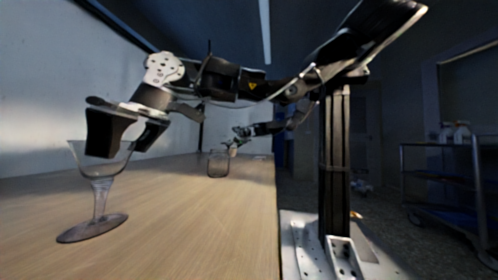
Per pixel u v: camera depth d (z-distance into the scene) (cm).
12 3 39.0
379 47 22.7
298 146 214.2
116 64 64.7
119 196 28.0
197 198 28.0
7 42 38.5
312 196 149.7
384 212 118.5
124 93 68.7
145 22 159.7
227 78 22.1
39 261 13.1
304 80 22.3
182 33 183.7
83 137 54.1
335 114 34.7
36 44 42.9
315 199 142.0
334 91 35.0
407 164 159.4
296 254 32.9
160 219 20.4
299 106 50.6
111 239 16.2
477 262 69.7
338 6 142.2
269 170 56.7
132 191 30.8
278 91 20.4
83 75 53.9
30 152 42.6
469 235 70.6
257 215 22.2
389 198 149.5
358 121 203.7
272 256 14.3
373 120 199.1
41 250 14.4
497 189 71.5
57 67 47.2
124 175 43.8
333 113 34.8
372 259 30.7
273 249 15.3
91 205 24.1
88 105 55.3
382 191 171.1
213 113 140.2
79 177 40.4
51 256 13.7
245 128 57.7
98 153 16.2
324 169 34.3
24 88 41.2
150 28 166.3
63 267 12.6
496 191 66.3
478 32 106.6
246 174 49.0
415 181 149.8
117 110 14.2
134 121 17.2
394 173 176.0
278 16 155.3
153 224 19.2
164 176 43.8
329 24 164.1
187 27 173.6
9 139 39.2
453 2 122.4
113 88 63.9
